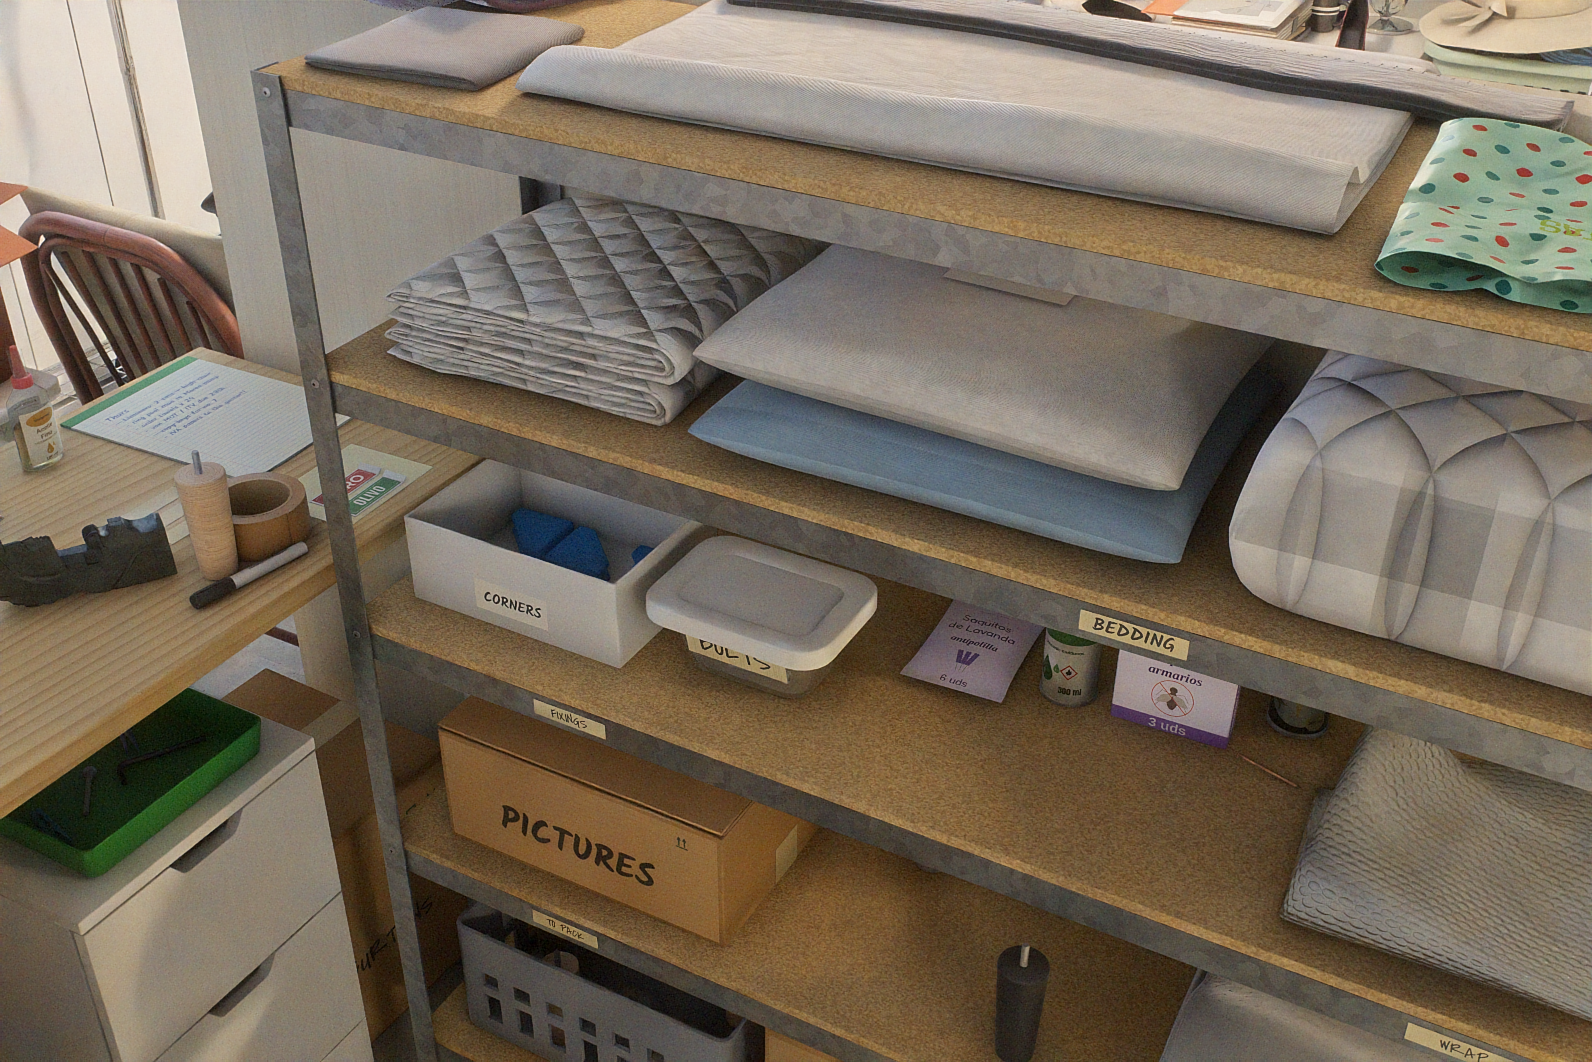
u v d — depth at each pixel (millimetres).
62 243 2422
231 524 1684
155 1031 1700
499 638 1673
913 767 1507
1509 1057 1253
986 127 1189
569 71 1328
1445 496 1101
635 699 1589
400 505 1834
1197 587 1243
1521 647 1122
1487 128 1219
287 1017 1894
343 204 1968
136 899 1625
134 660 1586
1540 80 3616
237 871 1749
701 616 1552
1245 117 1299
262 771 1753
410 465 1909
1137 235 1103
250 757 1760
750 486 1364
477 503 1786
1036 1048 1611
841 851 1844
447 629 1685
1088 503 1250
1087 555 1279
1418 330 1026
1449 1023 1265
